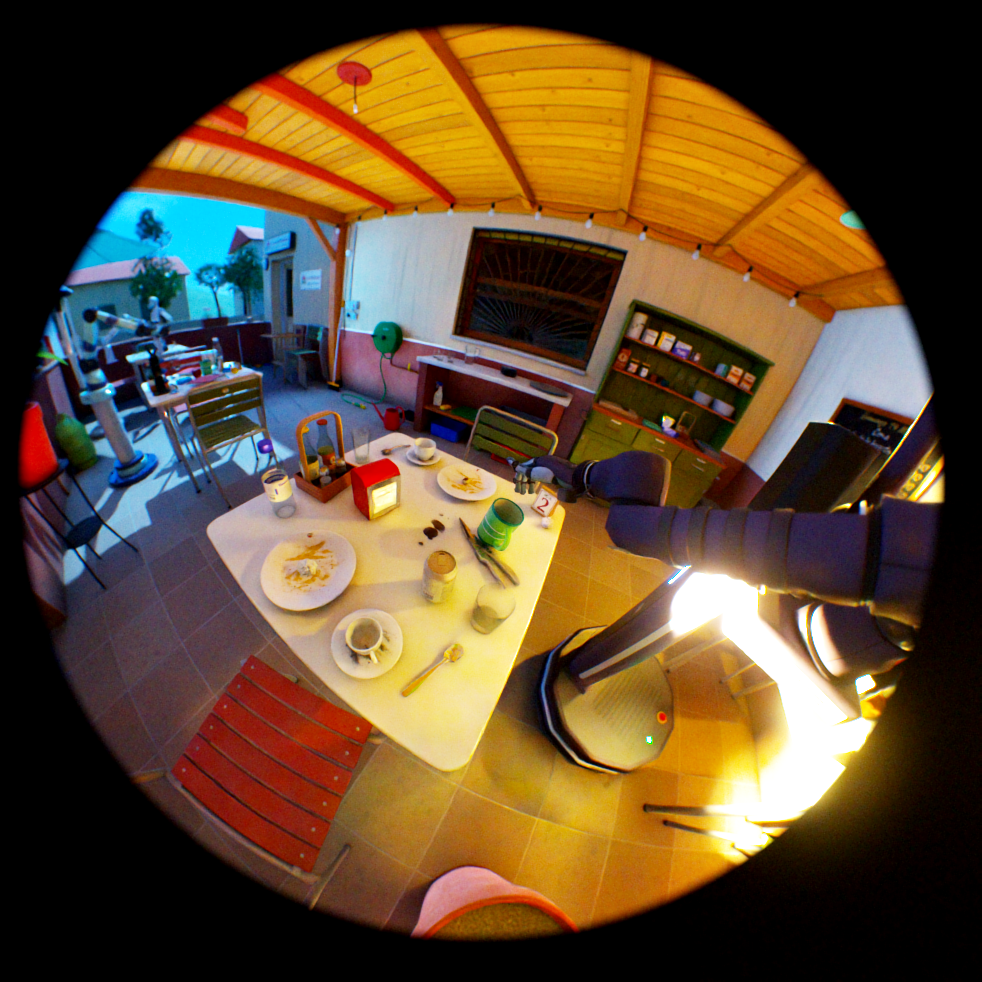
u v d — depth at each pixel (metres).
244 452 1.804
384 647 0.379
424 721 0.302
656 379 1.775
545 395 1.955
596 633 0.943
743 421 1.651
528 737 0.758
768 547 0.122
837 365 0.858
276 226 2.567
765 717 0.677
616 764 0.530
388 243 2.209
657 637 0.508
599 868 0.337
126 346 1.745
